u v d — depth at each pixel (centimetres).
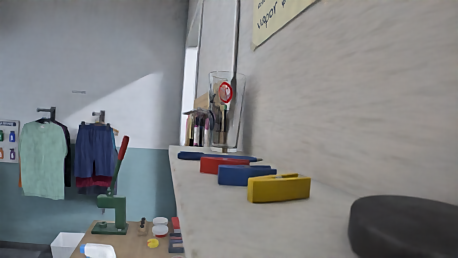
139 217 244.0
